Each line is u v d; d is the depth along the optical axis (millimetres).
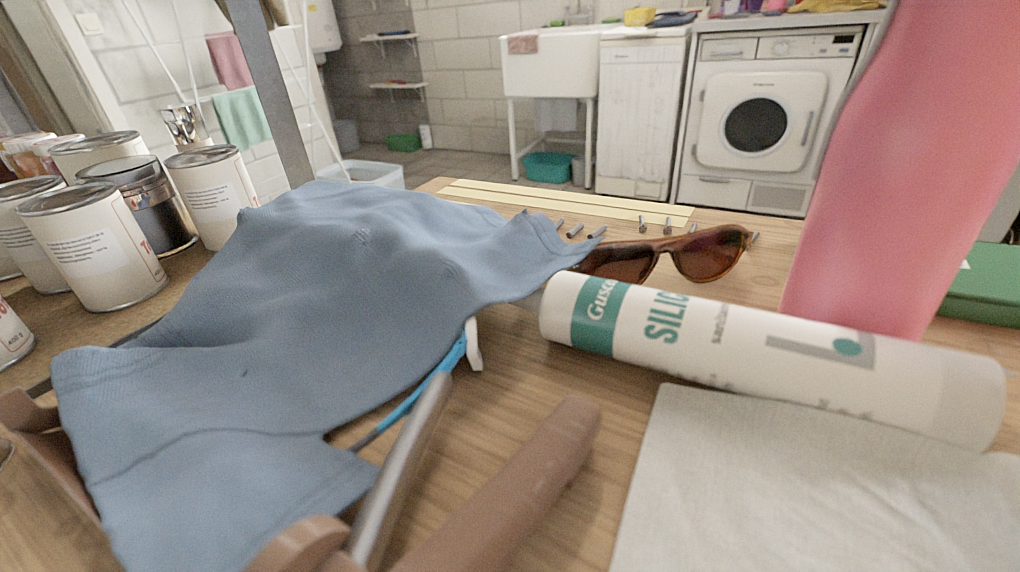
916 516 195
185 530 197
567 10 2801
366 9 3631
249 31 440
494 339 325
